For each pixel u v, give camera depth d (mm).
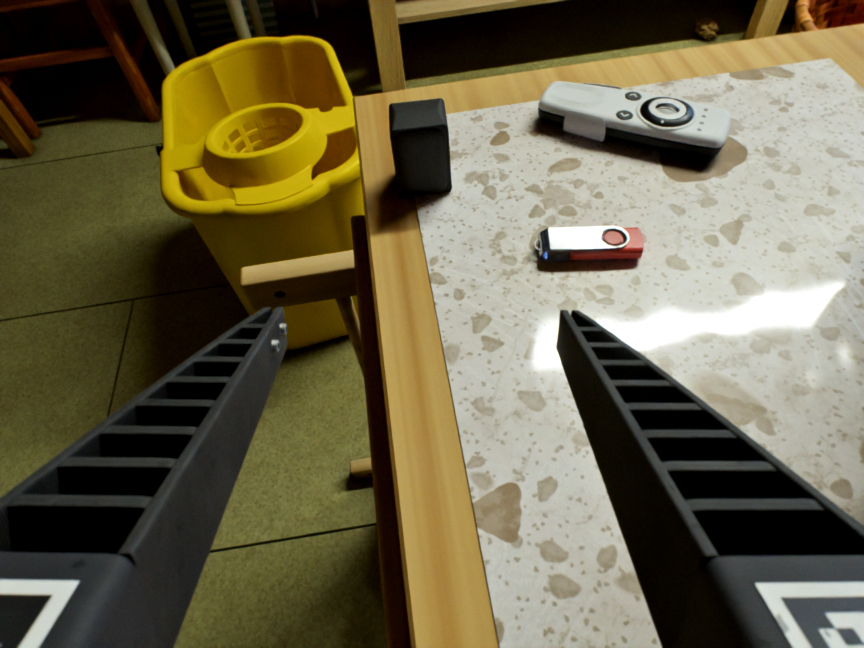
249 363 108
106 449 87
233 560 957
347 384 1147
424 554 231
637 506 85
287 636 882
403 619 281
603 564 223
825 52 424
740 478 81
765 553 76
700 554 66
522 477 246
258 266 530
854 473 236
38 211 1549
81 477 80
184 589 79
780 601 60
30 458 1100
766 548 76
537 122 396
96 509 72
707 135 348
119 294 1341
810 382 263
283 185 854
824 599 60
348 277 533
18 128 1662
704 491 82
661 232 326
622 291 302
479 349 287
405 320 303
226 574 944
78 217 1521
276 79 1199
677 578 72
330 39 1994
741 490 82
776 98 393
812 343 275
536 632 211
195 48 2031
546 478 245
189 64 1111
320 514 993
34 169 1667
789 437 248
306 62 1169
